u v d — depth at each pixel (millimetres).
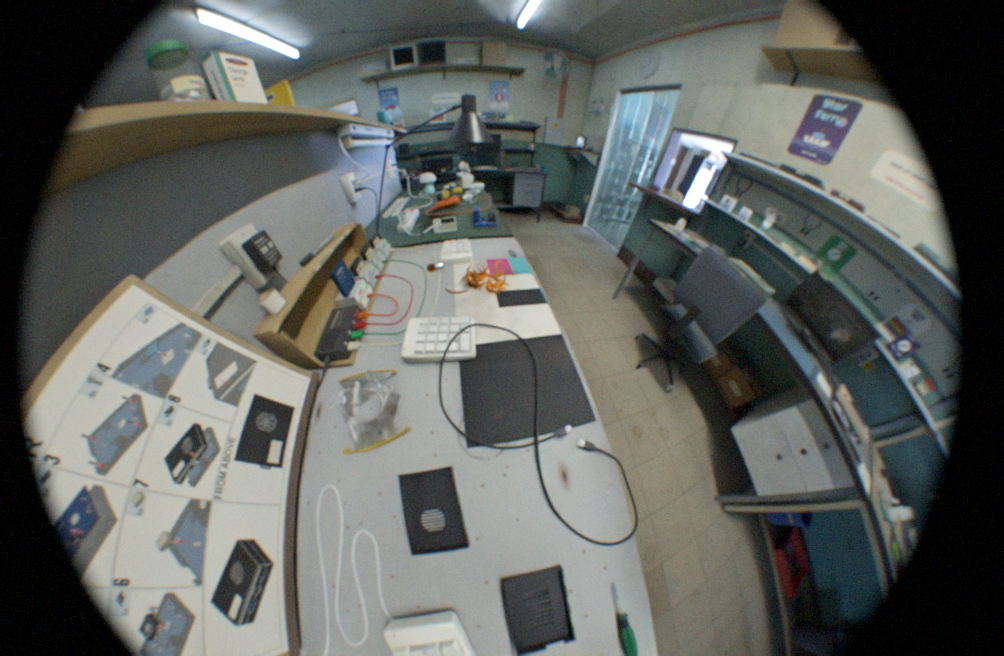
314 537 141
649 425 944
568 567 142
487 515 187
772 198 405
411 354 298
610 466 216
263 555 84
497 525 180
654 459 819
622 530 161
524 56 1091
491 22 639
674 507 635
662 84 647
